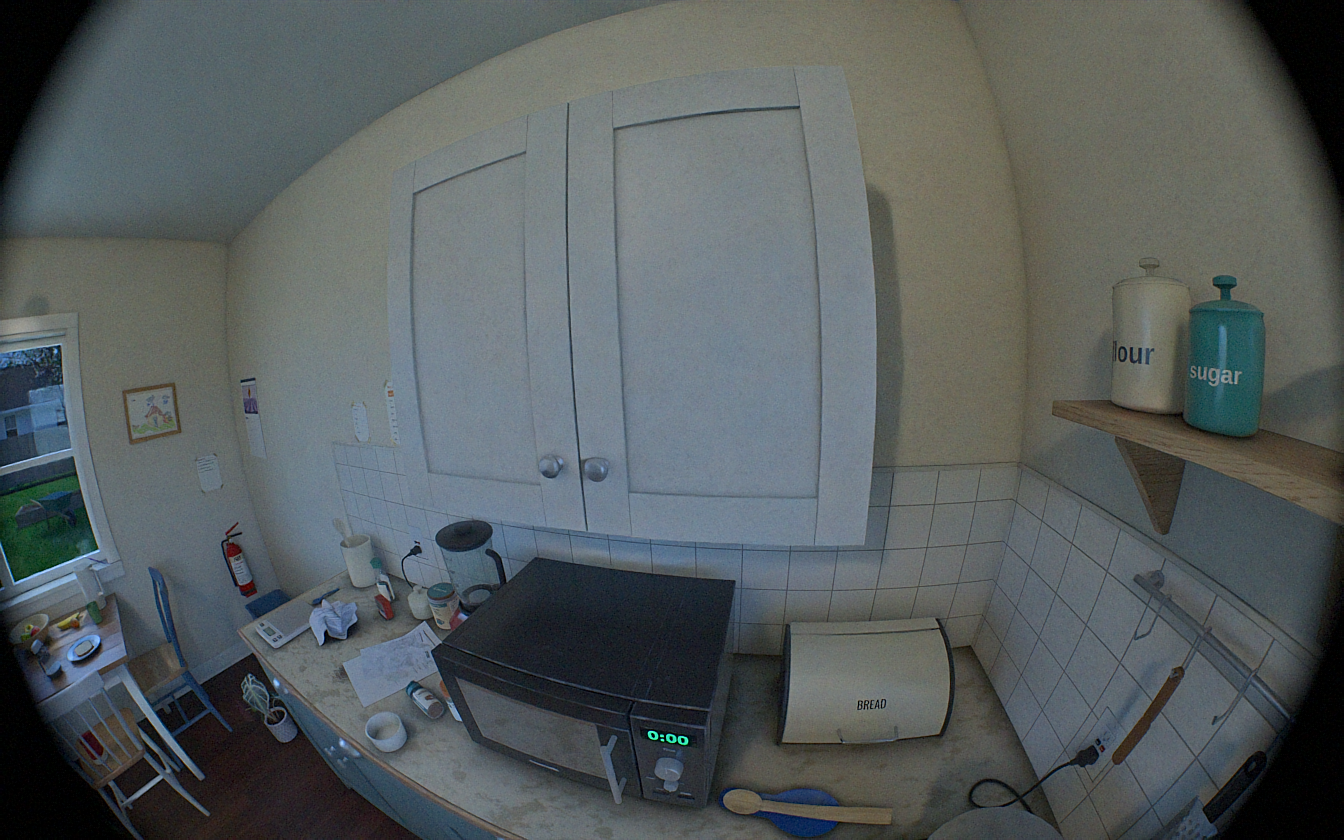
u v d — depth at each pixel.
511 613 0.671
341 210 1.031
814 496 0.490
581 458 0.553
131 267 0.757
